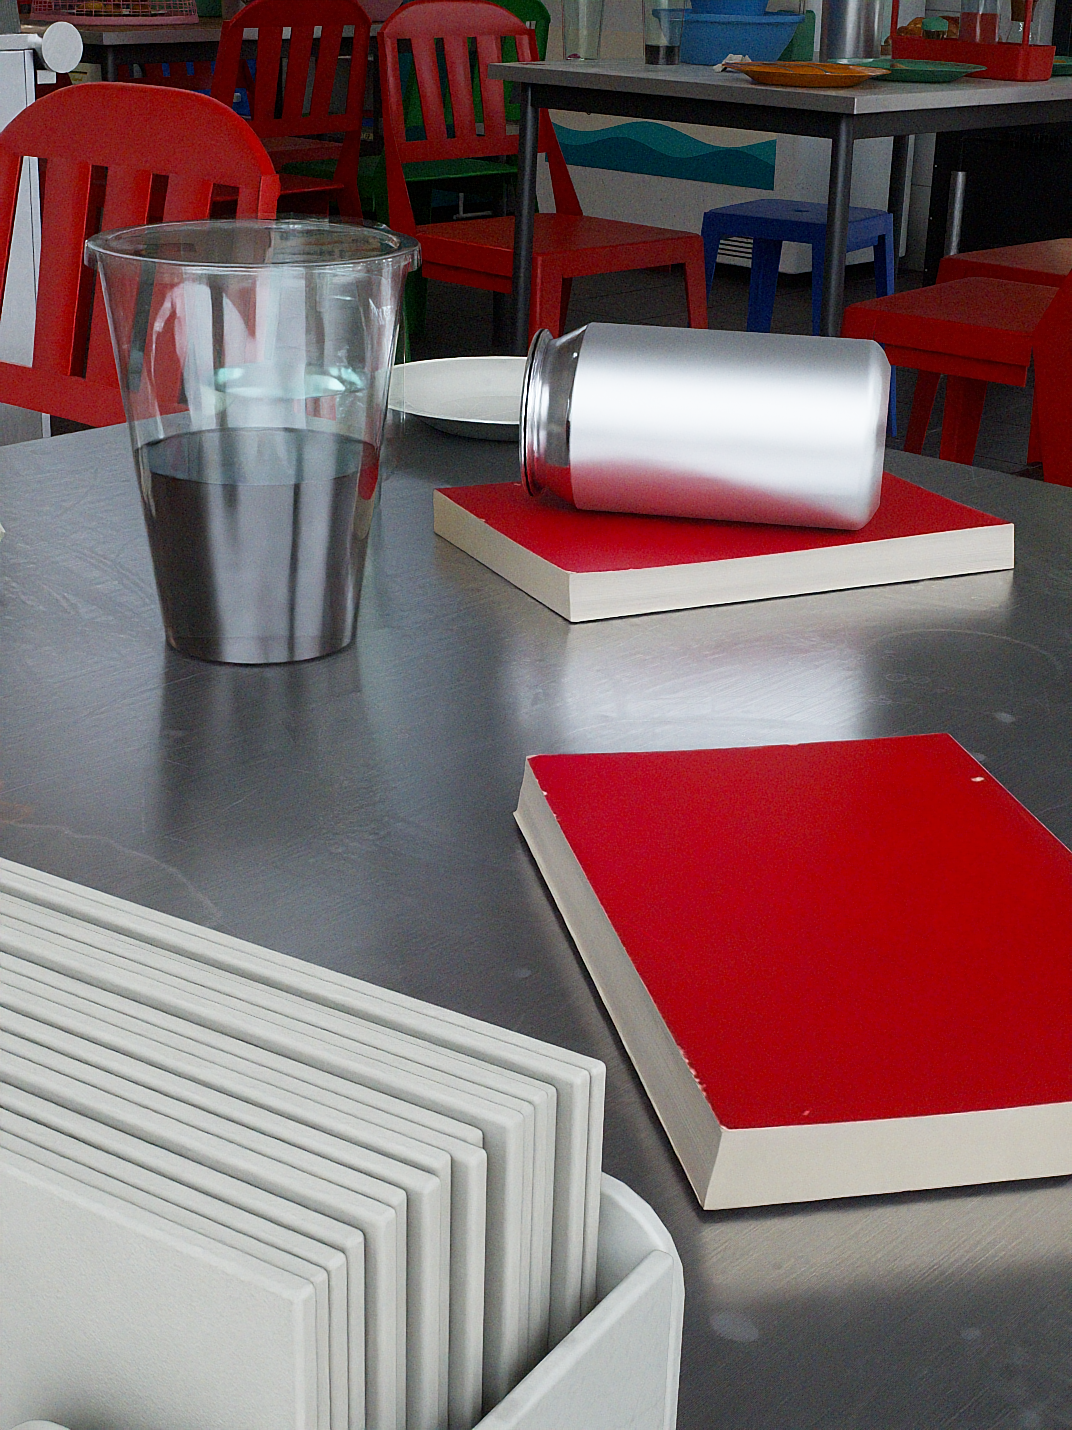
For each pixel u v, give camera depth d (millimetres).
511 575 723
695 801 508
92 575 720
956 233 5241
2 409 2162
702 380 712
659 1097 402
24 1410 204
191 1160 198
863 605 712
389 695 618
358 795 547
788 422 706
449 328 5238
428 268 3715
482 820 535
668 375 714
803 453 707
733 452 711
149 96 1719
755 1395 328
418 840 522
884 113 3023
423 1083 209
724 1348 339
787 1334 342
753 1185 372
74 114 1782
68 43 2093
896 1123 374
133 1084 209
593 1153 220
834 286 3035
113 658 641
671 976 422
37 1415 203
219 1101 206
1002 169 5181
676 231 3814
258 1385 183
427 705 611
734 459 712
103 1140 201
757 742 591
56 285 1810
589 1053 426
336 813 536
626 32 6090
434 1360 201
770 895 460
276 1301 179
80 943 237
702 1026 403
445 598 707
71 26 2090
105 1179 194
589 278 6030
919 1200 380
